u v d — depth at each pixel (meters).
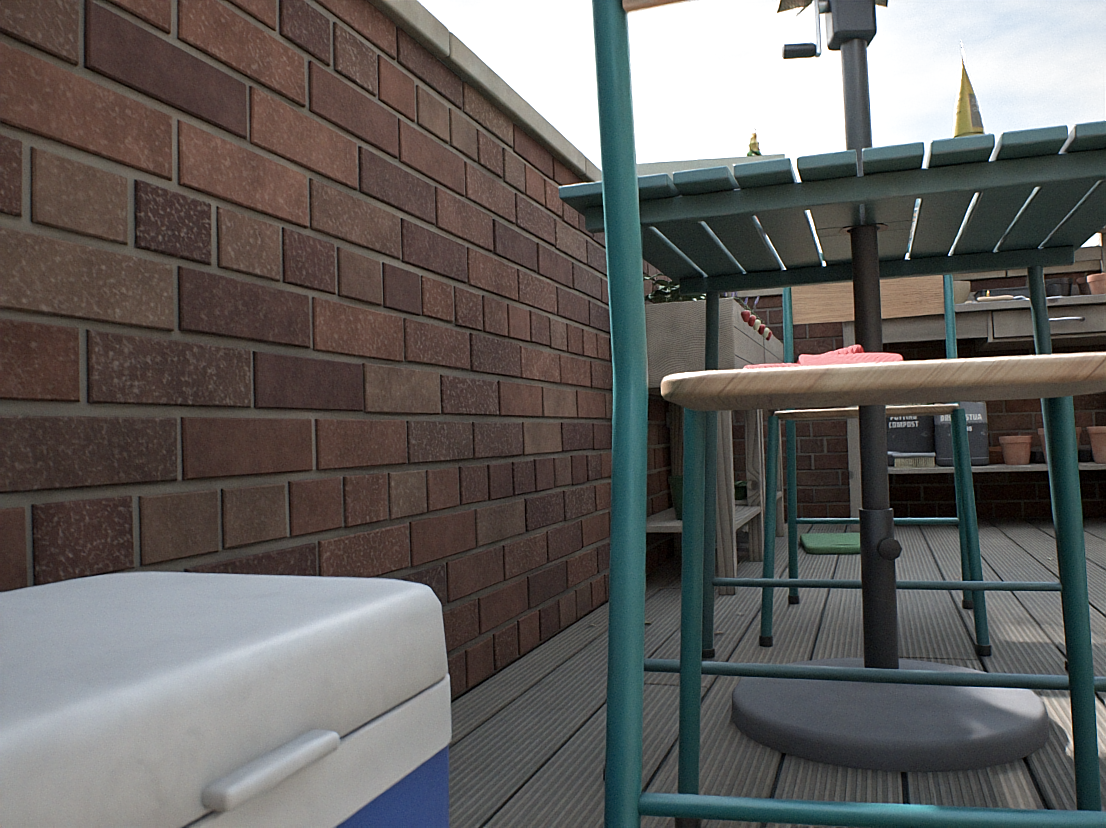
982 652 1.601
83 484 0.785
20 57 0.738
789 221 1.246
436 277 1.466
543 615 1.850
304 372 1.105
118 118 0.838
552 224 2.003
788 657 1.656
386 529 1.273
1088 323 3.337
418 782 0.456
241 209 1.012
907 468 3.599
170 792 0.296
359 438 1.216
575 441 2.095
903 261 1.547
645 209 1.106
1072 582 0.832
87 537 0.786
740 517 2.530
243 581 0.524
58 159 0.772
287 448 1.067
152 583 0.525
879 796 1.009
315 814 0.370
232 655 0.343
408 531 1.332
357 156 1.250
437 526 1.422
